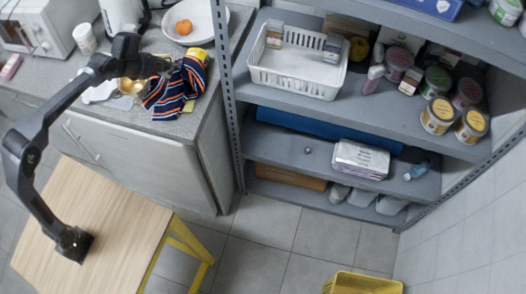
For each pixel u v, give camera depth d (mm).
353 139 1333
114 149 1242
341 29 1097
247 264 1664
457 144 959
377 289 1513
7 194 1734
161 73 848
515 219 745
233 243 1712
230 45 1125
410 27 632
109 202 876
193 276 1619
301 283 1627
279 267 1663
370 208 1719
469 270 915
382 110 1003
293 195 1741
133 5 1043
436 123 927
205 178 1411
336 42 985
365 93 1016
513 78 902
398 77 1033
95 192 886
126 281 778
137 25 1105
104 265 792
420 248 1403
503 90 966
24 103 1127
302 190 1755
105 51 1109
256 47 1001
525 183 740
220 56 884
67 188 885
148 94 1003
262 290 1604
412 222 1556
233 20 1185
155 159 1191
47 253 787
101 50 1112
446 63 1084
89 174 911
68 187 887
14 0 899
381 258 1693
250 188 1750
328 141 1419
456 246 1064
